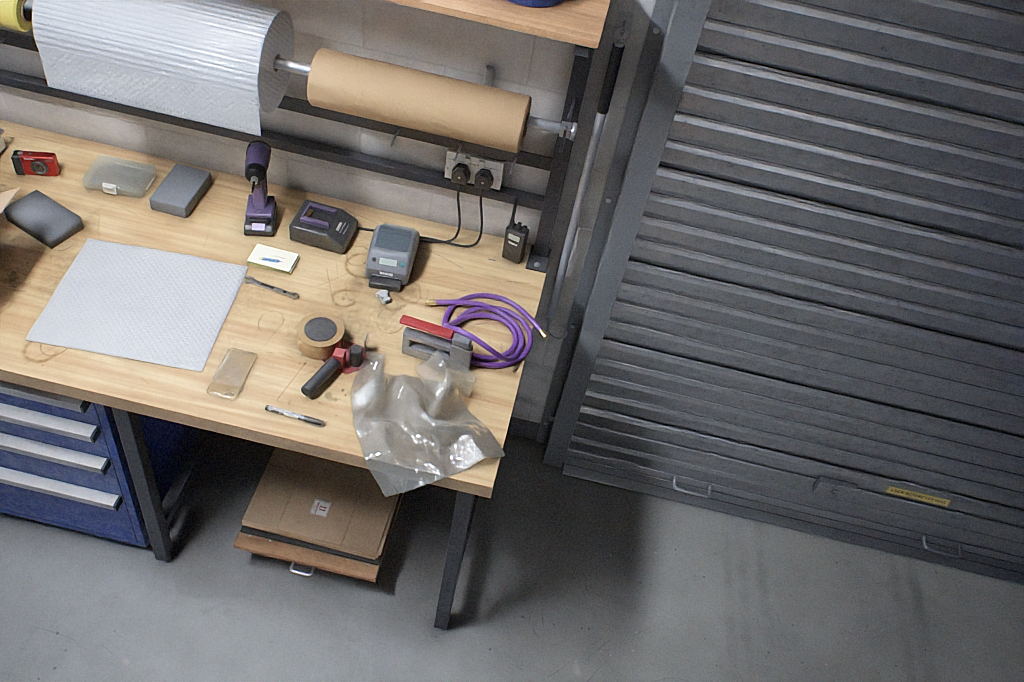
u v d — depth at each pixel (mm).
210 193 2619
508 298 2515
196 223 2536
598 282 2603
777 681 2869
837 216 2352
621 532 3133
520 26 1839
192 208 2560
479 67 2286
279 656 2711
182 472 2842
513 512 3126
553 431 3126
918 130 2152
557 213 2569
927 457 2918
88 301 2313
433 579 2931
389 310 2429
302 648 2735
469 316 2428
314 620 2794
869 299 2526
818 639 2978
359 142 2519
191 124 2527
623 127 2327
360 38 2289
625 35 2155
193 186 2570
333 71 2093
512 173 2499
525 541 3062
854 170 2258
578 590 2975
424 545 3003
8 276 2329
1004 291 2423
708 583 3054
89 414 2343
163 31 2042
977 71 2034
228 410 2163
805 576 3120
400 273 2453
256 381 2226
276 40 2113
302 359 2287
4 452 2564
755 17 2039
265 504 2815
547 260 2623
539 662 2805
